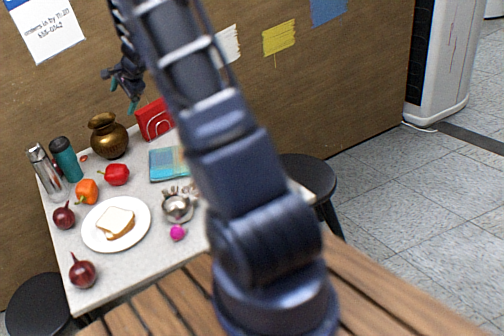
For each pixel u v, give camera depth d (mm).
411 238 1459
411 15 1588
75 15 1300
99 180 1330
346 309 619
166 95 515
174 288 773
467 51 1667
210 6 1386
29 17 1271
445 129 1780
